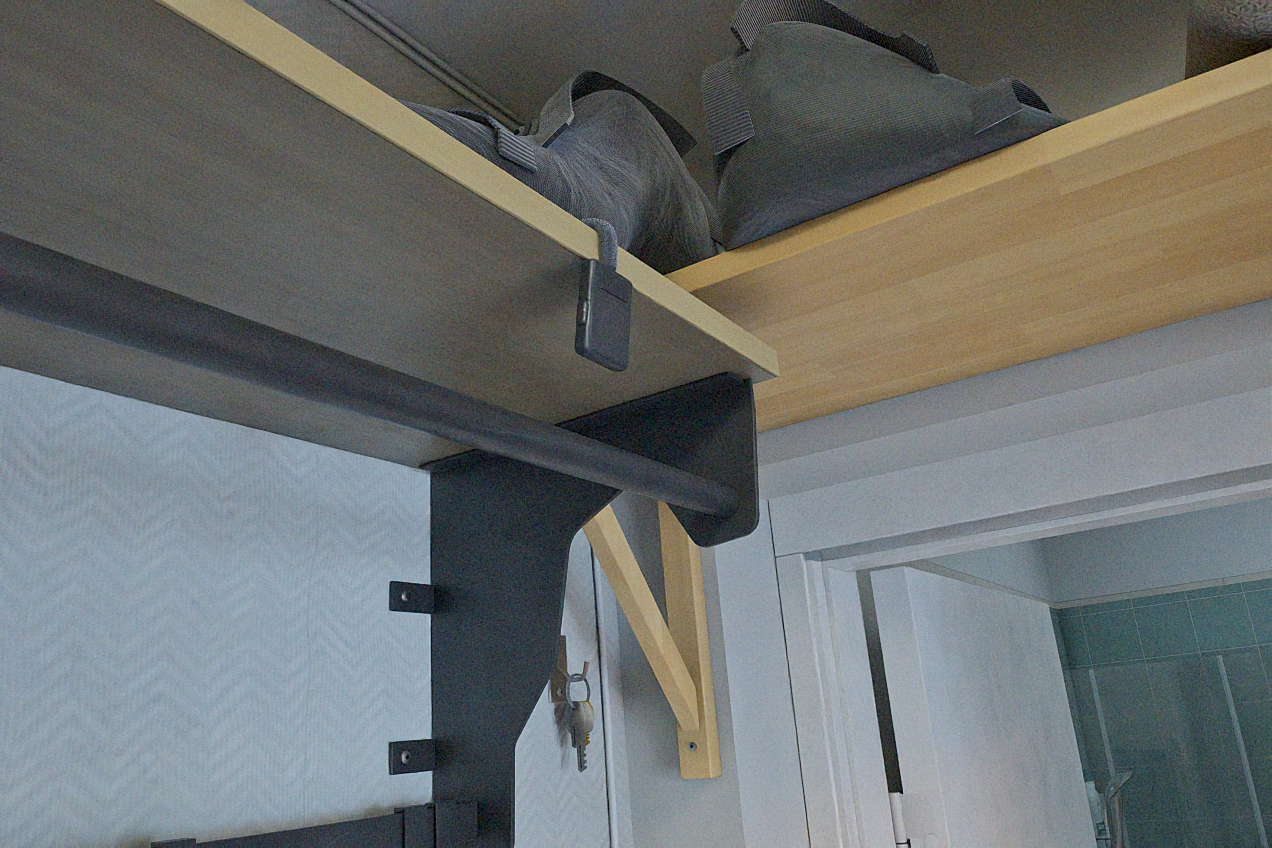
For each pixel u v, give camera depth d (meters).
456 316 0.443
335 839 0.500
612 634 0.849
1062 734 1.466
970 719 1.051
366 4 0.760
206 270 0.380
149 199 0.328
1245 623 2.422
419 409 0.335
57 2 0.237
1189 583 2.524
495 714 0.606
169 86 0.273
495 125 0.404
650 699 0.821
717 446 0.558
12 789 0.409
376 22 0.777
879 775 0.918
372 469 0.651
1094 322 0.631
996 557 2.142
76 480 0.472
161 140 0.297
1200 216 0.494
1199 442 0.732
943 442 0.789
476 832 0.589
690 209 0.625
